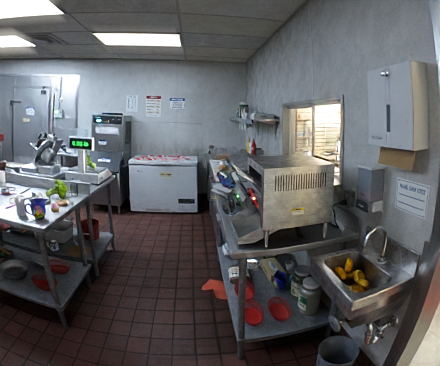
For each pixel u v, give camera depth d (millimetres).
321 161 1317
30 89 3926
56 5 1951
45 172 1868
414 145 829
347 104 1485
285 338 1228
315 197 1201
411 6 946
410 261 808
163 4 2177
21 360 518
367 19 1280
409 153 891
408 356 624
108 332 1120
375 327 883
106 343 1007
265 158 1458
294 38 2385
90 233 1779
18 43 2936
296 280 1449
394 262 901
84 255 1610
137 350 1019
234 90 4661
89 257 1776
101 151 3605
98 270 1761
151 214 3517
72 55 3949
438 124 808
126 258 2194
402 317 742
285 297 1478
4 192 1321
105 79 4244
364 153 1285
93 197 3290
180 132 4413
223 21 2638
